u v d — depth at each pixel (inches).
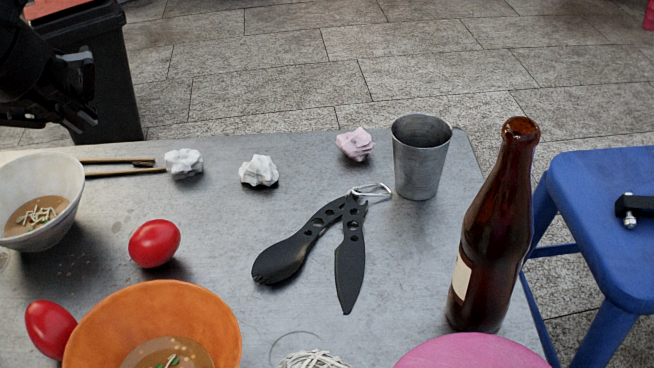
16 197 24.61
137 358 18.41
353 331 19.98
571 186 30.21
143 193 26.24
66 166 24.75
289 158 27.90
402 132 25.02
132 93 59.21
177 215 24.98
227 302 21.15
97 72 55.04
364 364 18.89
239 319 20.52
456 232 23.60
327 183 26.34
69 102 20.12
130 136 62.67
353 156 26.97
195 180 26.85
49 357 18.29
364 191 25.82
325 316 20.54
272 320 20.46
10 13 15.51
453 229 23.74
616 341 26.30
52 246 23.63
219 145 28.97
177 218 24.83
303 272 22.22
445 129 24.26
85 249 23.46
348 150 26.93
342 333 19.93
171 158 26.63
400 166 24.13
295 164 27.52
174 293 18.83
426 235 23.54
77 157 28.72
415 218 24.35
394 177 26.51
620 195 28.03
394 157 24.34
